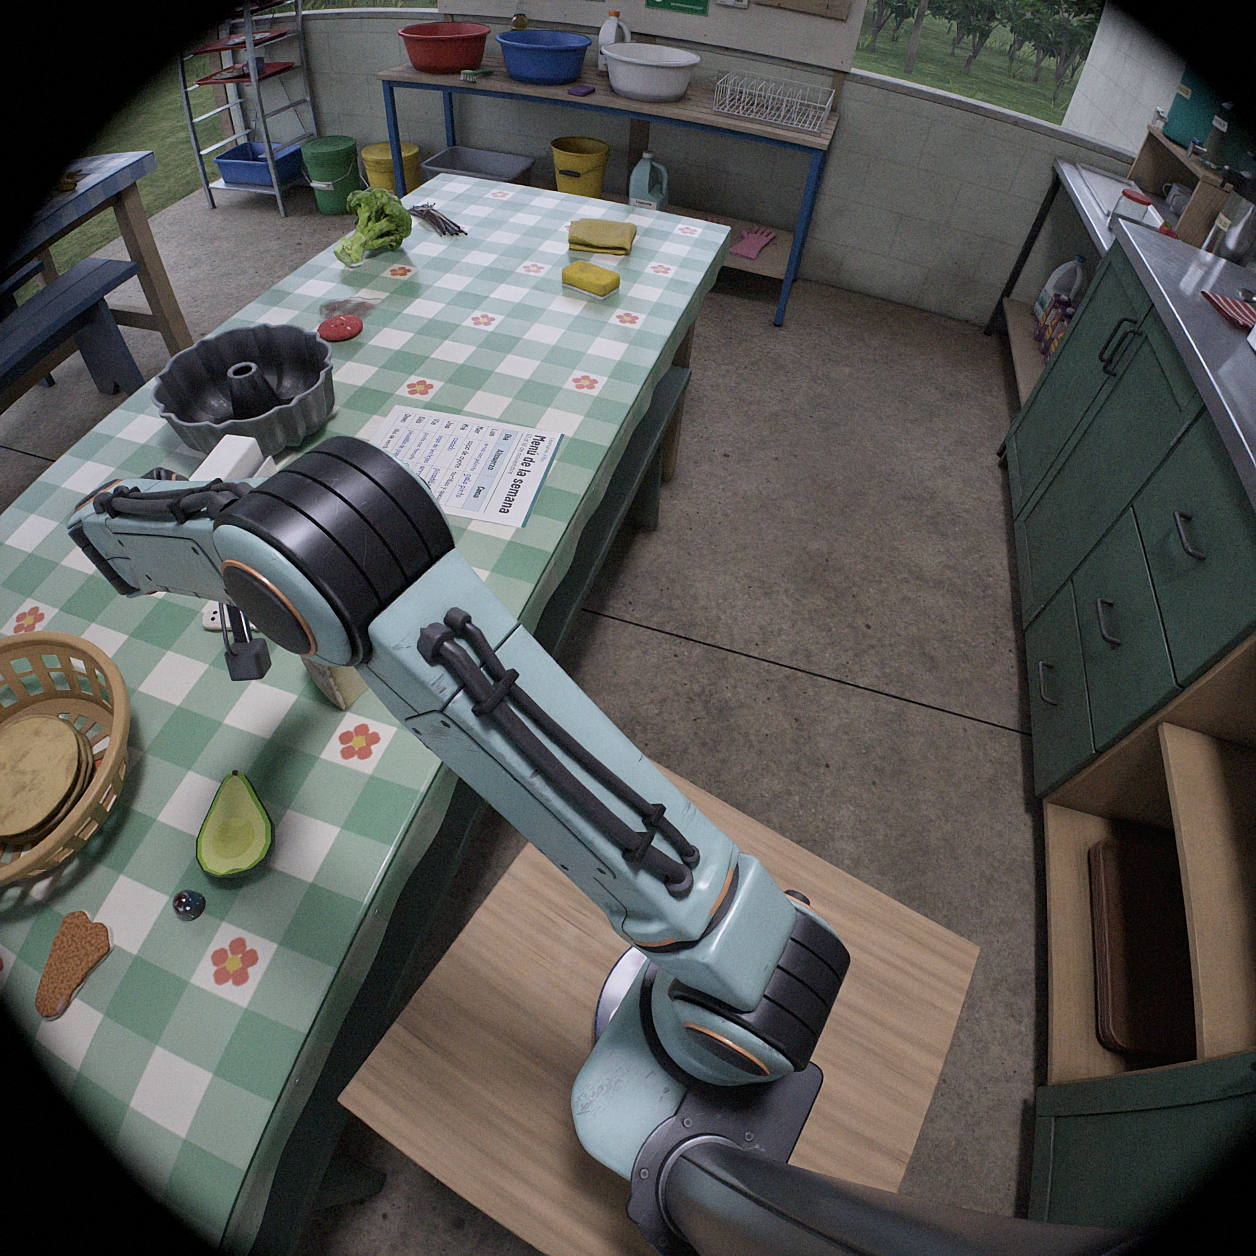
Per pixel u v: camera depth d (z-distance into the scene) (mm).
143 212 1833
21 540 799
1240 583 986
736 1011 300
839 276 3069
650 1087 395
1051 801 1445
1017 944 1373
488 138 2938
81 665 704
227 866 570
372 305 1212
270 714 702
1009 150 2464
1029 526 1923
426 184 1596
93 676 648
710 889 276
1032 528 1898
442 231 1421
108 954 536
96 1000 511
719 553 1963
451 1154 496
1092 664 1386
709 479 2156
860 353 2752
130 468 898
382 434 990
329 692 692
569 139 2692
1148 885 1320
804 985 314
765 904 300
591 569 1287
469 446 993
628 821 263
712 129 2273
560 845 268
